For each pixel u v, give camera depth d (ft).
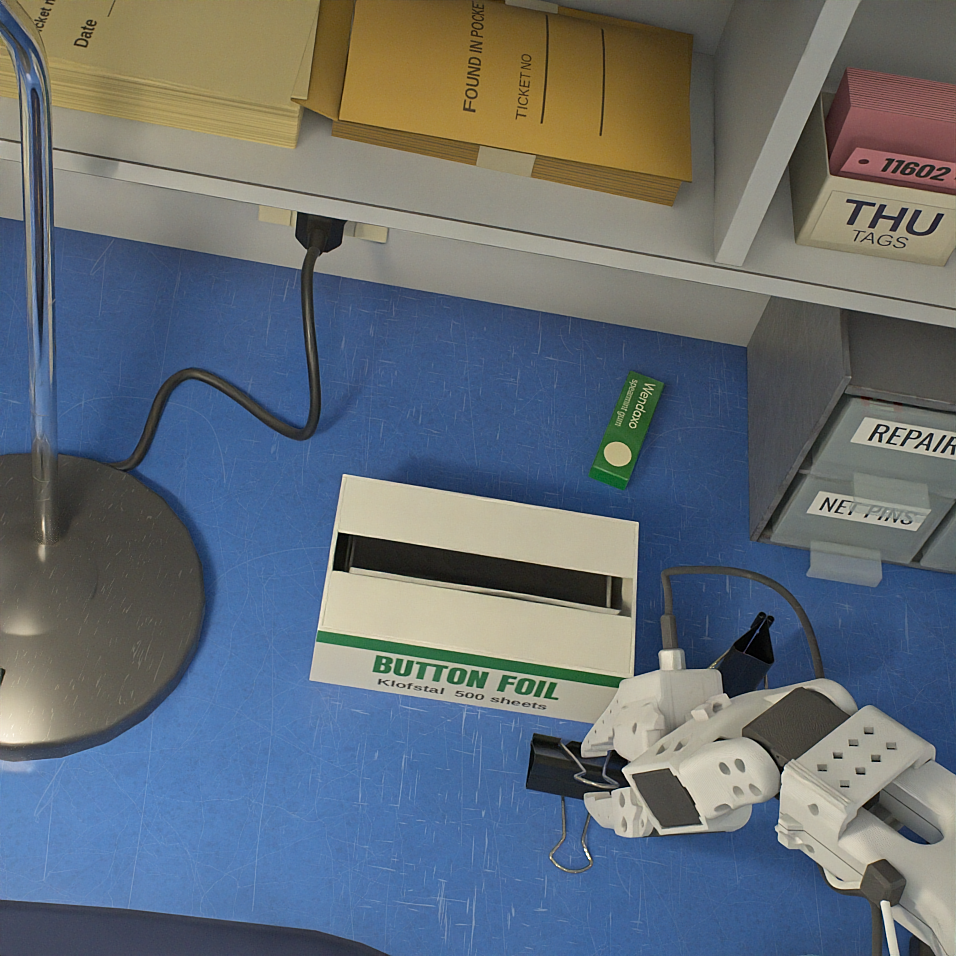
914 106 2.191
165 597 2.482
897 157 2.135
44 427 2.245
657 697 2.130
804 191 2.271
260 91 2.151
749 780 1.878
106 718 2.368
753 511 2.793
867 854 1.772
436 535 2.501
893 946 1.703
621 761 2.485
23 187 1.928
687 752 1.968
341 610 2.401
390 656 2.424
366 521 2.495
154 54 2.160
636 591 2.506
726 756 1.898
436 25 2.234
